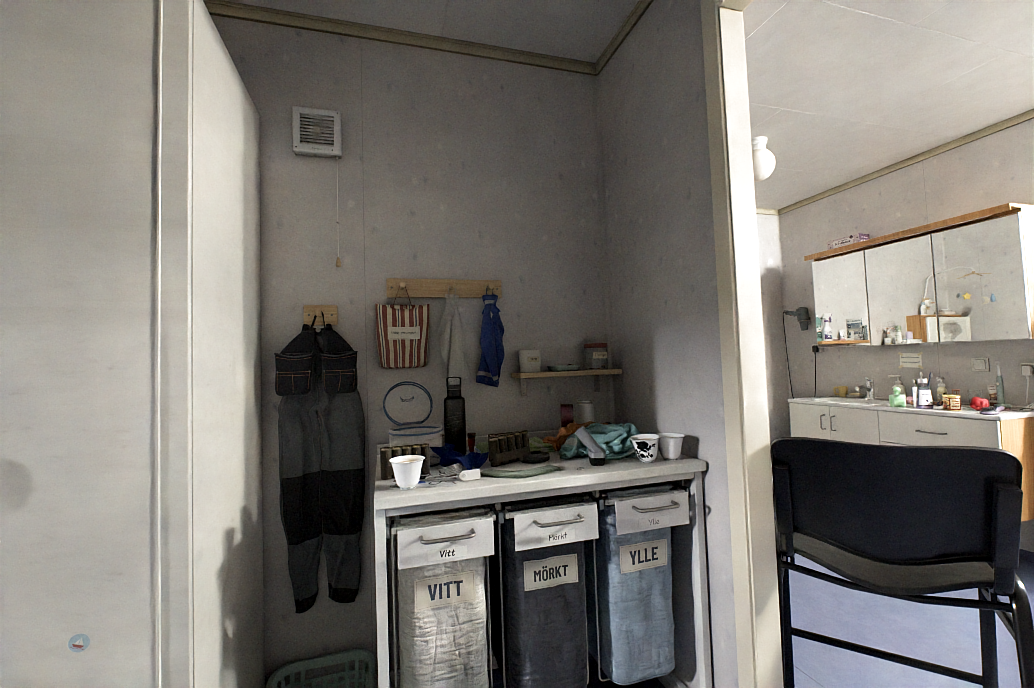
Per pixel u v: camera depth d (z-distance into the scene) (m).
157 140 0.943
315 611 1.509
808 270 3.699
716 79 1.235
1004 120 2.493
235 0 1.518
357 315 1.600
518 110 1.817
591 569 1.414
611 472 1.224
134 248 0.925
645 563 1.328
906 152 2.875
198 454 0.978
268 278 1.525
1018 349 2.472
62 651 0.855
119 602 0.885
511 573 1.239
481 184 1.756
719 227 1.237
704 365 1.324
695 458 1.348
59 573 0.860
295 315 1.543
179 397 0.933
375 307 1.552
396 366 1.558
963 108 2.361
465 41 1.750
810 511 1.194
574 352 1.828
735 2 1.221
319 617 1.512
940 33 1.789
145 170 0.937
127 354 0.911
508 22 1.664
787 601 1.534
